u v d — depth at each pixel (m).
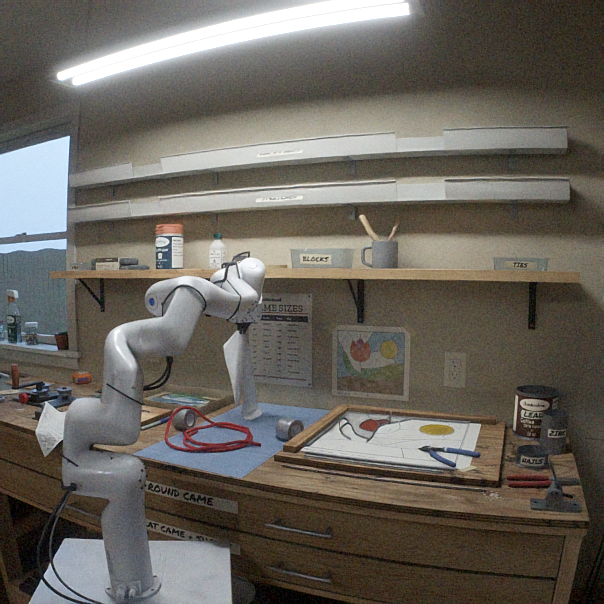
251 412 1.726
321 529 1.176
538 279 1.362
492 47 1.533
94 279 2.208
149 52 1.465
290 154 1.710
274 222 1.864
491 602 1.033
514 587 1.013
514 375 1.592
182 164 1.868
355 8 1.222
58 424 1.548
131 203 2.103
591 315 1.490
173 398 1.908
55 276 2.034
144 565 0.973
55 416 1.582
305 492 1.134
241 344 1.641
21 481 1.597
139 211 2.070
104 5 1.771
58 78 1.529
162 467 1.281
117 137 2.115
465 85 1.579
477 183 1.484
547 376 1.553
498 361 1.609
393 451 1.336
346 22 1.271
